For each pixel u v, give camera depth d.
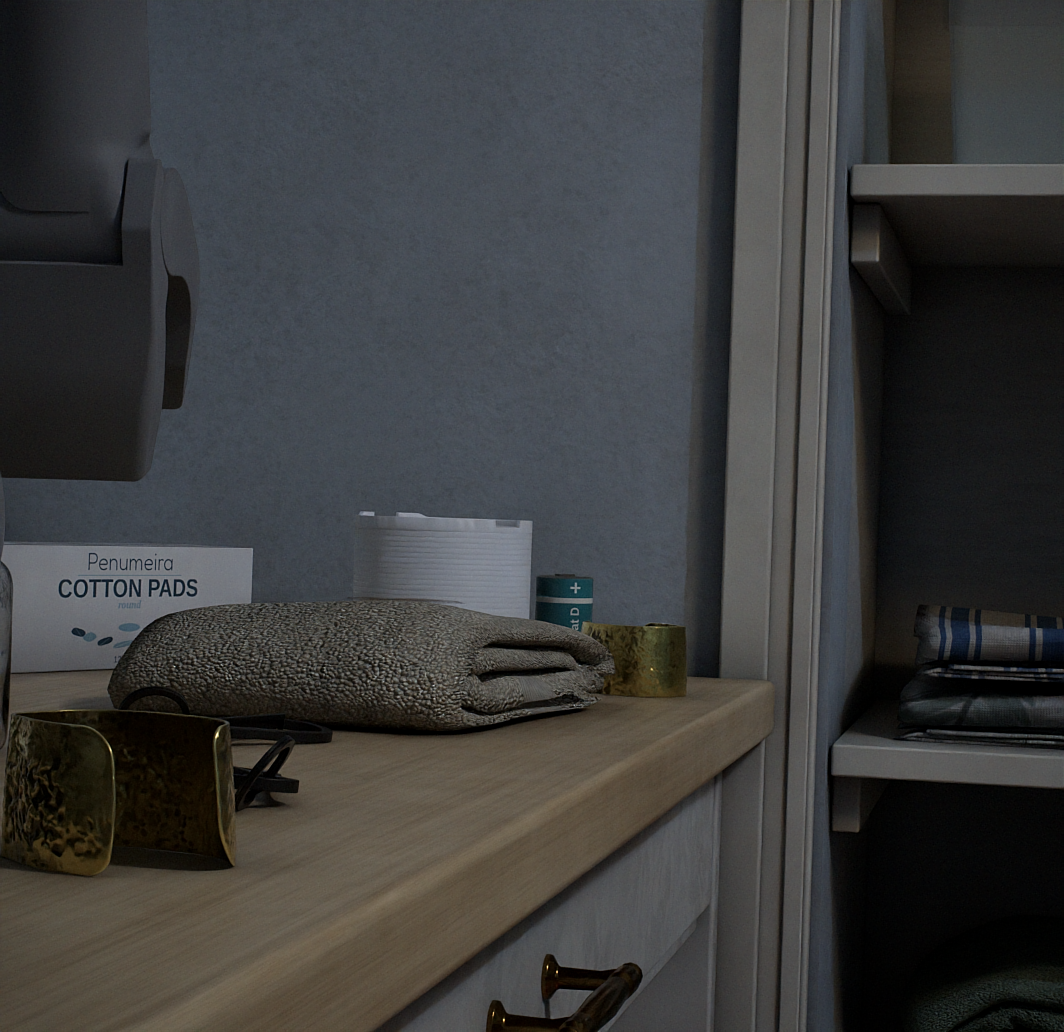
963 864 1.766
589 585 1.344
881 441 1.774
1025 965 1.497
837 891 1.509
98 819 0.578
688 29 1.415
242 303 1.479
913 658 1.775
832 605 1.403
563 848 0.770
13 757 0.602
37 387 0.868
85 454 0.881
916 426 1.776
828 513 1.393
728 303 1.408
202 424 1.484
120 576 1.285
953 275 1.771
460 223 1.446
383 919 0.559
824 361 1.382
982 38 1.767
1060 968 1.487
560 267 1.432
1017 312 1.760
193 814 0.620
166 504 1.489
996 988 1.455
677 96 1.416
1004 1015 1.457
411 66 1.454
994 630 1.423
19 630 1.231
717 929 1.388
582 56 1.429
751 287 1.386
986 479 1.764
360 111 1.462
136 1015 0.424
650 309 1.419
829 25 1.379
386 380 1.457
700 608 1.410
